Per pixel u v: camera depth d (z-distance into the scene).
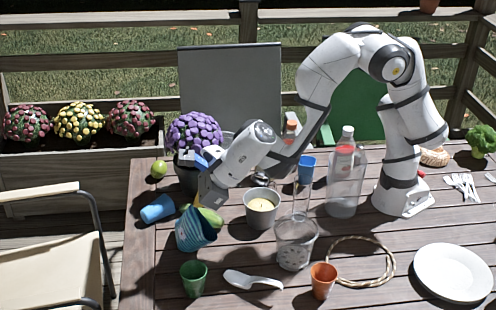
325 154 1.987
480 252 1.565
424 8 2.755
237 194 1.762
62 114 2.493
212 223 1.589
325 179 1.852
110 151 2.518
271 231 1.614
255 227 1.614
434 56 2.955
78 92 3.863
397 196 1.664
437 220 1.684
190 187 1.702
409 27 5.353
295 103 2.992
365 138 2.654
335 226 1.644
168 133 1.617
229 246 1.552
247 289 1.403
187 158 1.286
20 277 1.833
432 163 1.933
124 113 2.528
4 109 2.697
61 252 1.929
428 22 5.509
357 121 2.622
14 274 1.845
